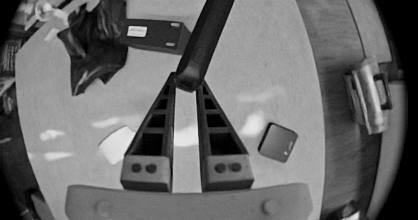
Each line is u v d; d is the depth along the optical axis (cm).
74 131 56.8
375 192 100.7
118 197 5.5
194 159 50.9
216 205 5.6
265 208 5.4
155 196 5.8
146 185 6.9
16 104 138.3
